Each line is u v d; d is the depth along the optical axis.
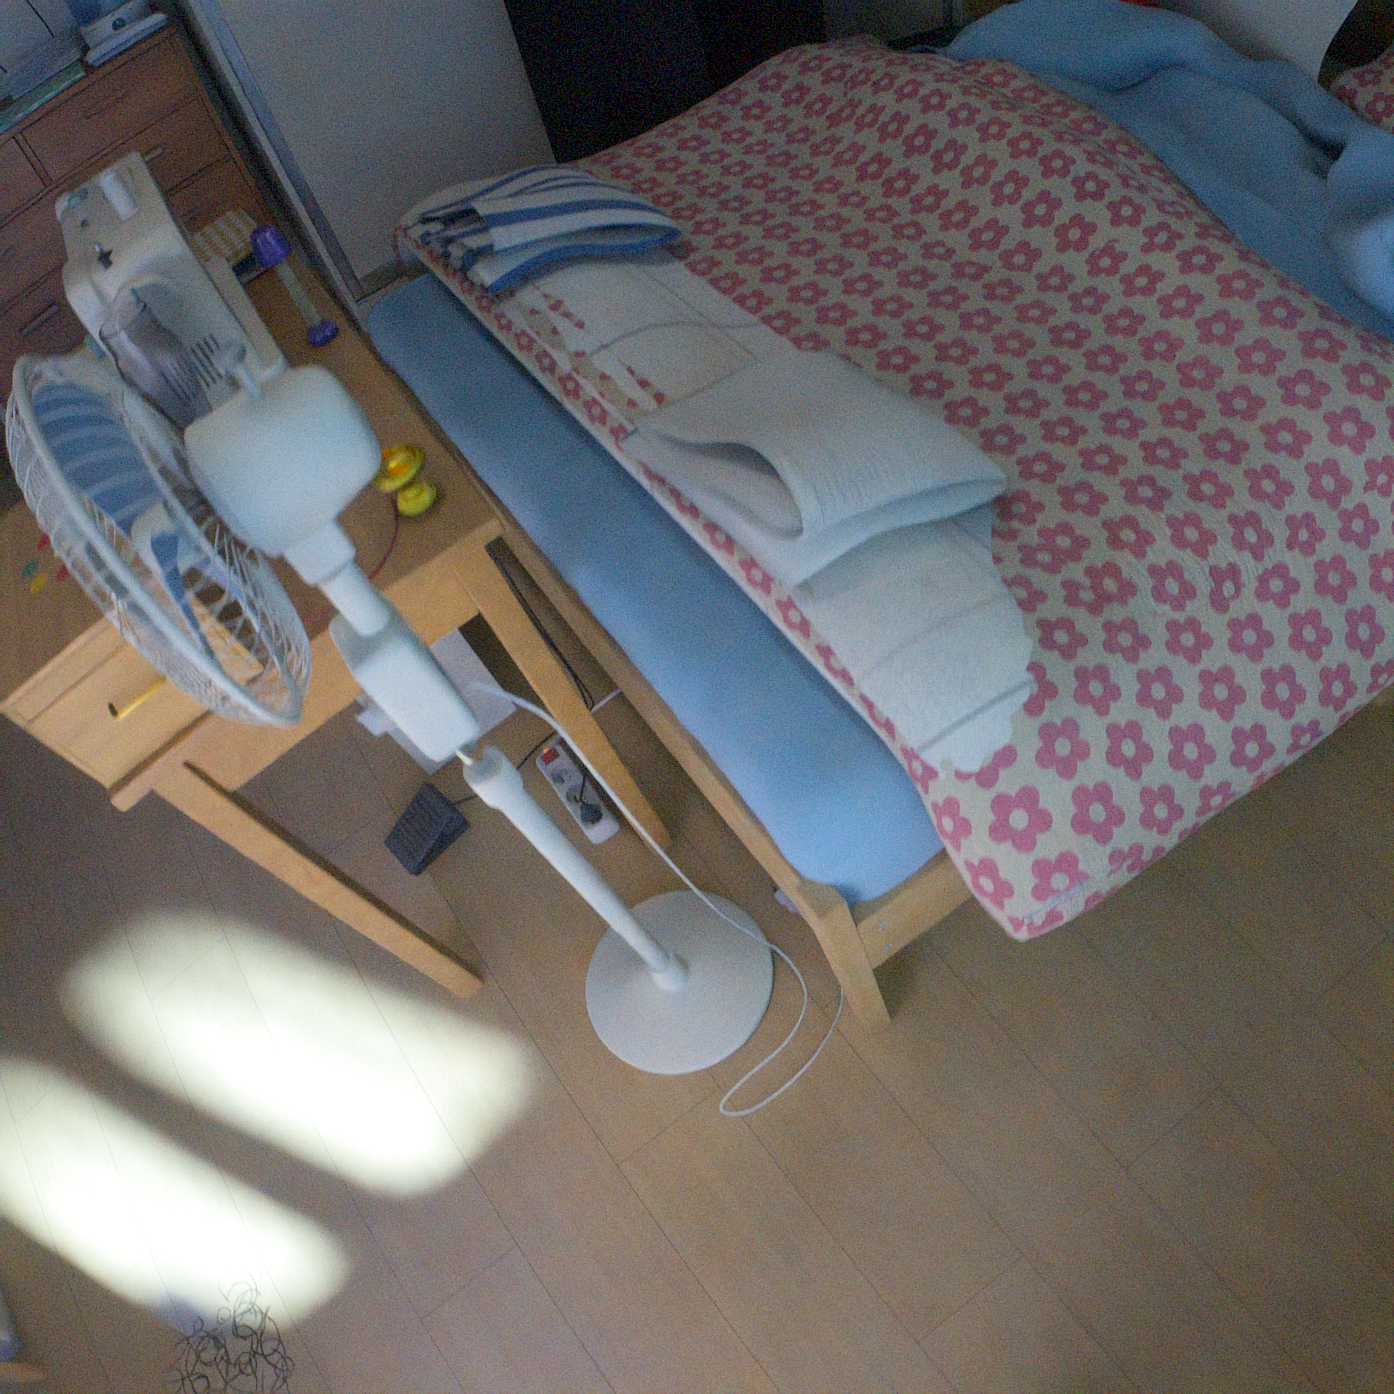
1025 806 0.970
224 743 0.858
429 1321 1.311
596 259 1.159
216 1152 1.380
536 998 1.475
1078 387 1.133
